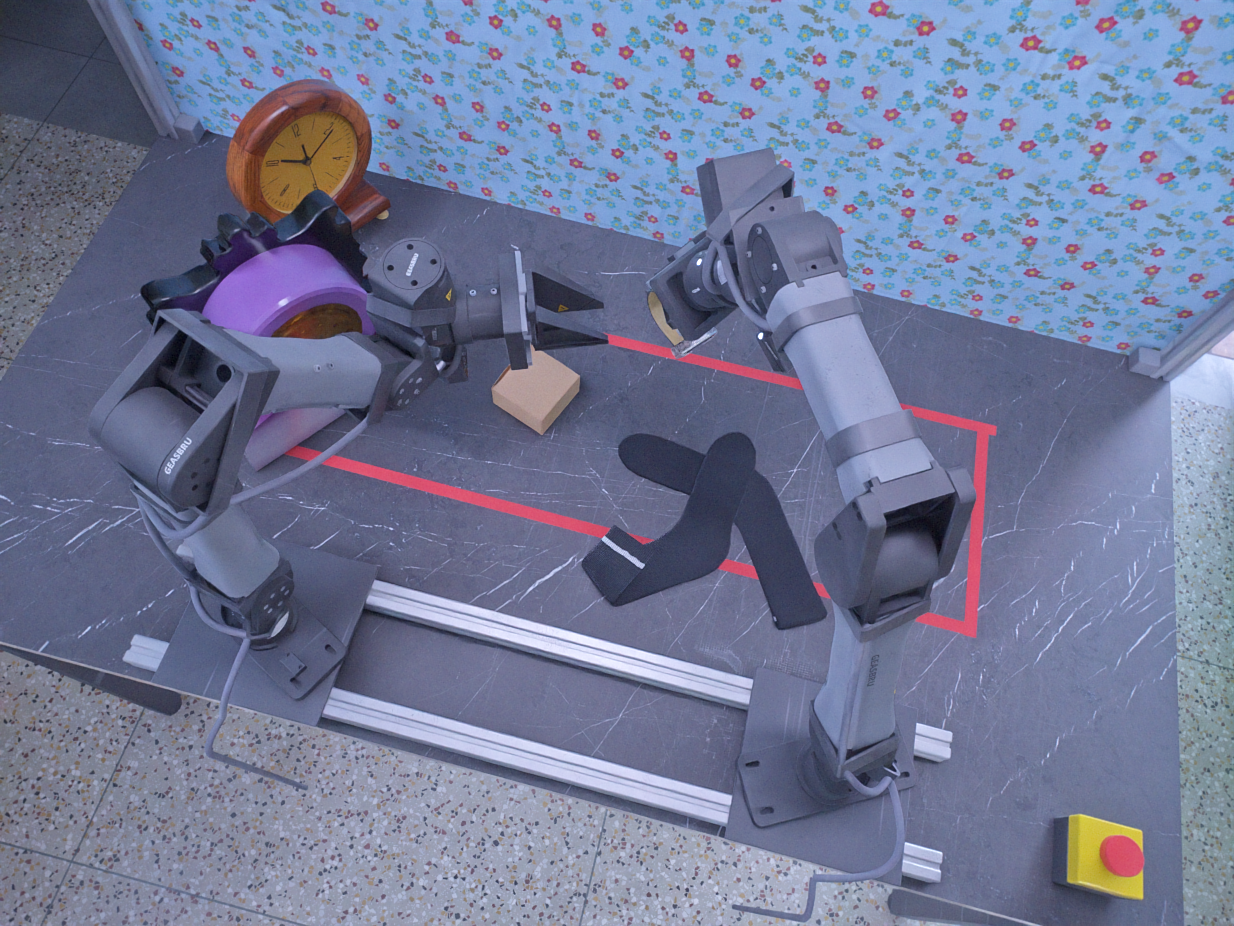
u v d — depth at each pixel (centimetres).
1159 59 87.3
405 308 81.7
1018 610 109.0
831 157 107.9
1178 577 197.9
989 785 100.0
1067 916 94.8
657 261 127.7
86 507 106.6
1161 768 102.0
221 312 92.6
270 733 171.4
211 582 84.2
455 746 95.0
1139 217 104.6
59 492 107.2
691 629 105.2
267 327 91.8
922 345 124.6
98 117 232.7
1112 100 92.3
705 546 109.4
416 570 106.0
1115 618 109.4
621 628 104.7
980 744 101.8
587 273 126.0
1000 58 91.2
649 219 125.6
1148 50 86.8
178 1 111.5
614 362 120.1
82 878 159.0
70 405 112.1
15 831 161.5
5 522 105.2
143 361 64.8
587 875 164.6
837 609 72.8
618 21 98.4
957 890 95.1
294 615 97.7
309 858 162.7
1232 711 185.8
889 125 101.7
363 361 80.3
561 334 92.5
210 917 157.7
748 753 95.2
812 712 84.9
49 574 103.0
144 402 64.4
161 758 168.2
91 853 160.8
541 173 122.7
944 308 127.0
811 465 115.5
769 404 118.9
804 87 100.0
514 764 94.6
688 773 98.3
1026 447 118.8
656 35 98.8
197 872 160.6
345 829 165.1
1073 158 99.7
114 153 228.1
